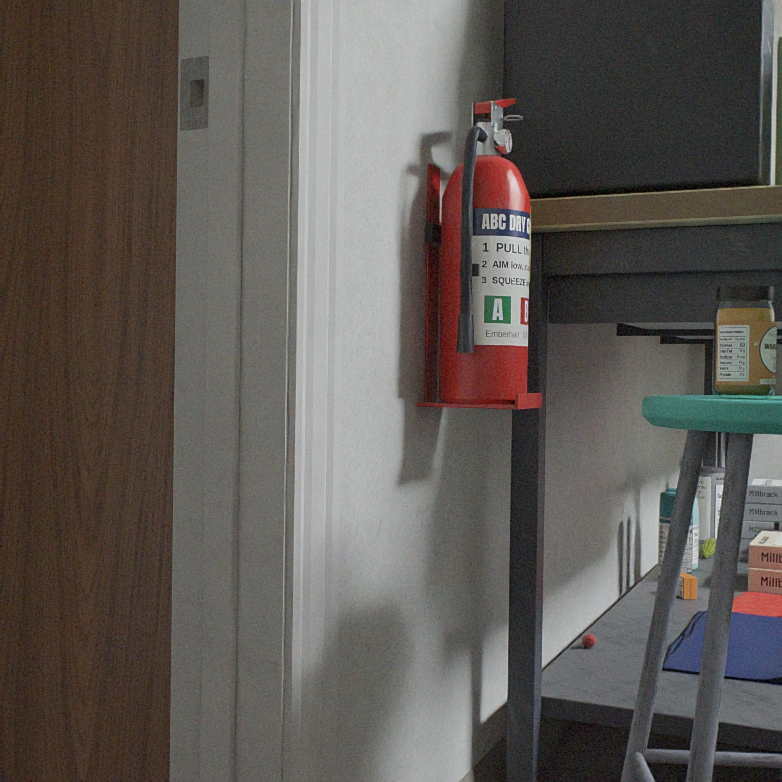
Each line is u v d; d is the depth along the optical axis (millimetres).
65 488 1122
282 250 977
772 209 1287
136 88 1081
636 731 1204
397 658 1230
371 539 1158
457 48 1375
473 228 1222
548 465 1819
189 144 1020
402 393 1229
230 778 993
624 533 2430
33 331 1140
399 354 1219
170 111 1064
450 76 1353
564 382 1908
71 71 1116
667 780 1704
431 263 1294
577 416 2001
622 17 1367
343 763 1104
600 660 1686
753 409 929
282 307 977
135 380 1084
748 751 1843
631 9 1362
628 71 1364
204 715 1002
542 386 1467
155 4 1071
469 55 1417
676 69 1339
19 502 1149
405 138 1224
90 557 1109
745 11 1304
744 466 962
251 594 993
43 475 1135
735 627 1896
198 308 1016
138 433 1082
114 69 1093
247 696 995
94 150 1104
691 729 1409
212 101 995
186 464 1023
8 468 1156
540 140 1414
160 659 1072
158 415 1072
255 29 988
